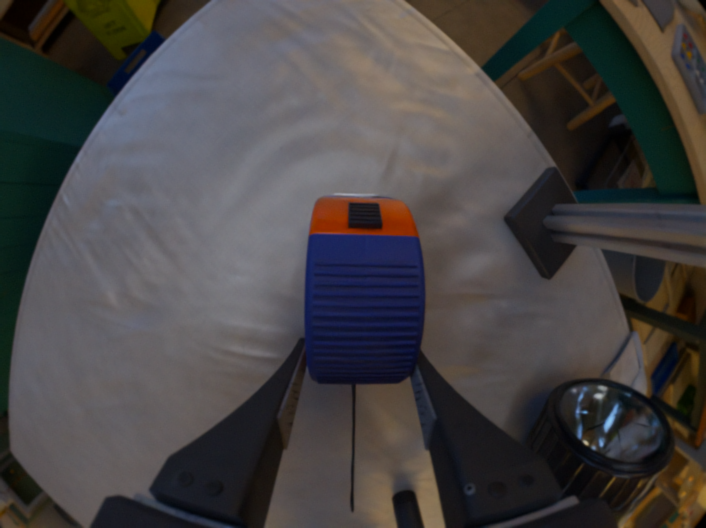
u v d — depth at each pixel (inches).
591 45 11.17
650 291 25.45
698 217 2.10
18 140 9.52
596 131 35.98
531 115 35.63
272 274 6.94
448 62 6.20
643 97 10.27
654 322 27.46
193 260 6.82
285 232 6.79
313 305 3.77
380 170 6.63
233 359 7.26
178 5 30.51
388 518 8.62
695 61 5.79
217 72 6.06
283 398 3.41
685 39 5.52
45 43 27.67
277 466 2.78
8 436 30.96
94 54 30.60
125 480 8.26
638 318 31.55
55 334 7.04
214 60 5.99
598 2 7.83
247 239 6.79
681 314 32.51
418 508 7.44
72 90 19.08
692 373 38.52
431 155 6.60
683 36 5.50
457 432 2.62
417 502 7.76
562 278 7.21
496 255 7.03
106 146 6.19
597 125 35.79
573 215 5.66
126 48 31.23
